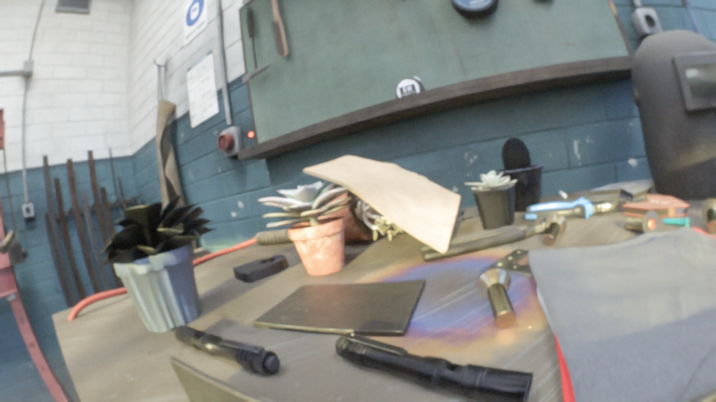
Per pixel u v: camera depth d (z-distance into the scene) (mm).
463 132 679
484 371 117
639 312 105
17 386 568
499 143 641
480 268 294
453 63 630
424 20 639
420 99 600
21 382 606
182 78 1186
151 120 1384
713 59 123
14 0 584
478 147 668
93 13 1208
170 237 265
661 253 145
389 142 776
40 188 998
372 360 162
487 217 428
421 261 367
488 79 523
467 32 596
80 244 1158
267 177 1001
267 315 272
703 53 135
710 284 76
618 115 473
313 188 384
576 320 132
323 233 378
